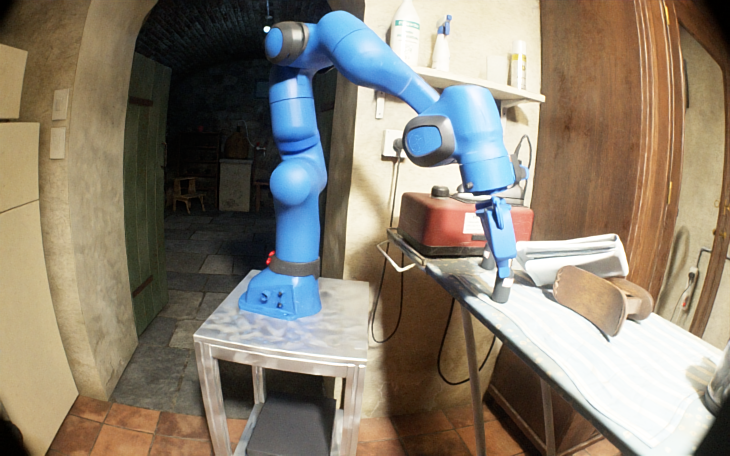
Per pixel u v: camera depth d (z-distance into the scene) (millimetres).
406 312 1366
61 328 1088
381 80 704
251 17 3453
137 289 1760
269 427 1018
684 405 258
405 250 984
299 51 727
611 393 324
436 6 1156
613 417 280
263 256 3529
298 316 904
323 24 698
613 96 908
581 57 1031
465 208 905
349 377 752
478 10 1188
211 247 3614
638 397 304
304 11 3260
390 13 1132
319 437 1003
